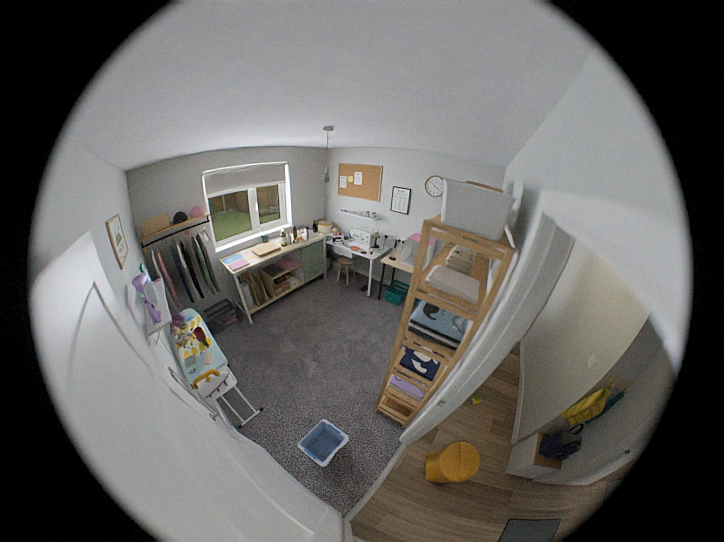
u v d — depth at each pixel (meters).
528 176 0.598
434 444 1.351
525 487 0.666
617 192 0.076
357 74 0.409
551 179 0.322
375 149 2.687
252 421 1.417
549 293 1.937
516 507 0.507
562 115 0.194
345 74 0.410
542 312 2.023
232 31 0.112
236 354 2.066
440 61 0.267
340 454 1.284
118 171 0.608
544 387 1.229
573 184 0.200
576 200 0.176
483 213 0.611
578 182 0.180
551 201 0.293
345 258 3.475
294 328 2.578
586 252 1.194
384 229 3.223
